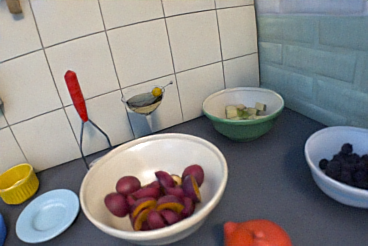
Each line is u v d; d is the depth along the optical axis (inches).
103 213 13.16
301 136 20.18
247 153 19.63
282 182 15.68
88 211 11.36
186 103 26.08
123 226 13.40
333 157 14.45
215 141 22.27
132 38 21.23
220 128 20.28
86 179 13.90
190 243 12.73
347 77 17.21
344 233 10.91
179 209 13.45
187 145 16.67
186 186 13.64
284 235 9.67
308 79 21.53
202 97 26.59
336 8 15.99
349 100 17.69
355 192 10.06
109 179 15.69
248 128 18.71
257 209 14.05
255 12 25.43
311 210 12.86
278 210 13.56
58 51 19.02
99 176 15.05
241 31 25.38
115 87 22.35
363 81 15.94
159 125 25.77
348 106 17.95
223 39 24.90
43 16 17.40
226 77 26.86
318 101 21.17
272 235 9.64
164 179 14.67
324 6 16.89
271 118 18.26
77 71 20.36
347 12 15.33
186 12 22.19
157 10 21.09
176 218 12.74
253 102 24.21
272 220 12.99
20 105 19.24
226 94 24.74
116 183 15.90
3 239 14.11
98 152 24.10
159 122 25.63
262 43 26.25
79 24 18.89
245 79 28.04
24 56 17.93
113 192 14.64
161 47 22.64
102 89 21.92
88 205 12.26
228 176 17.51
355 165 12.61
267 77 27.55
